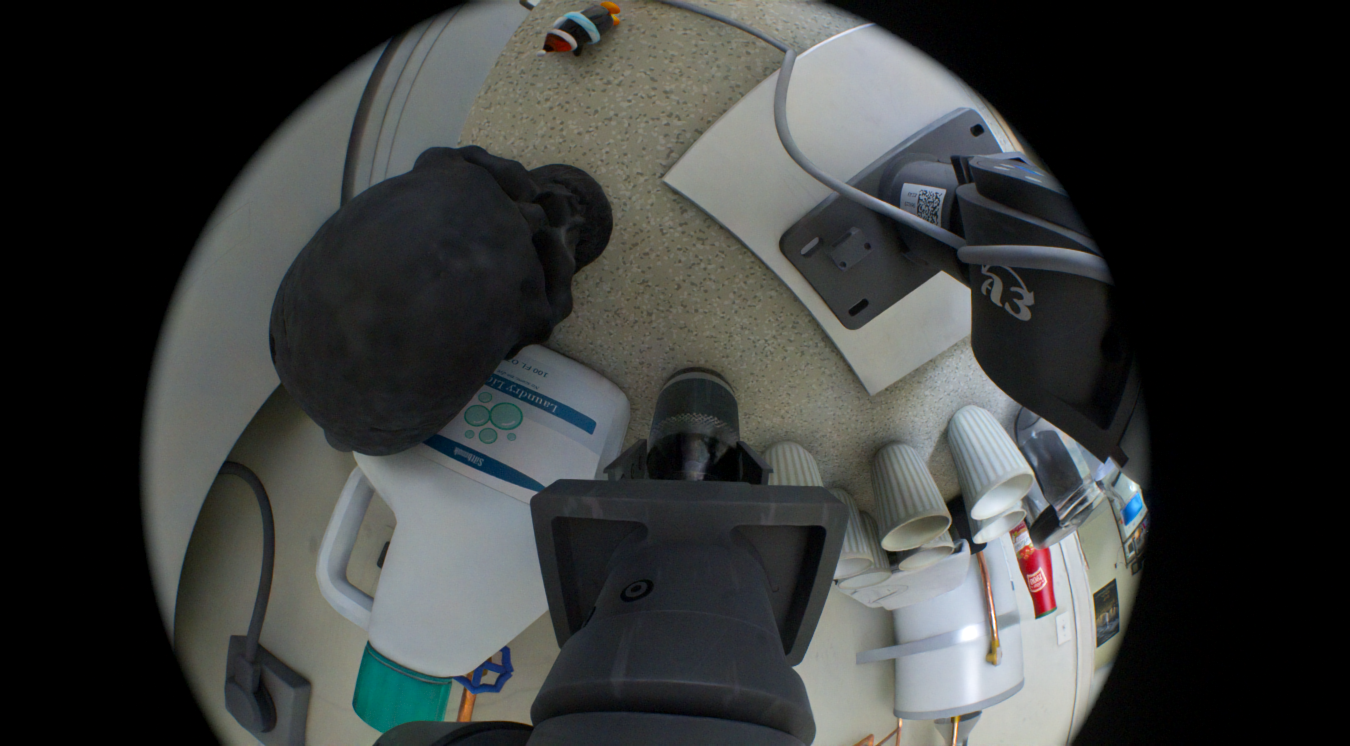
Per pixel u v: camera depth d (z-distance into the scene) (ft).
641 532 0.315
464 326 0.221
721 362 0.696
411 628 0.366
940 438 0.687
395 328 0.175
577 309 0.632
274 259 0.205
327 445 0.826
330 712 0.414
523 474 0.535
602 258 0.523
